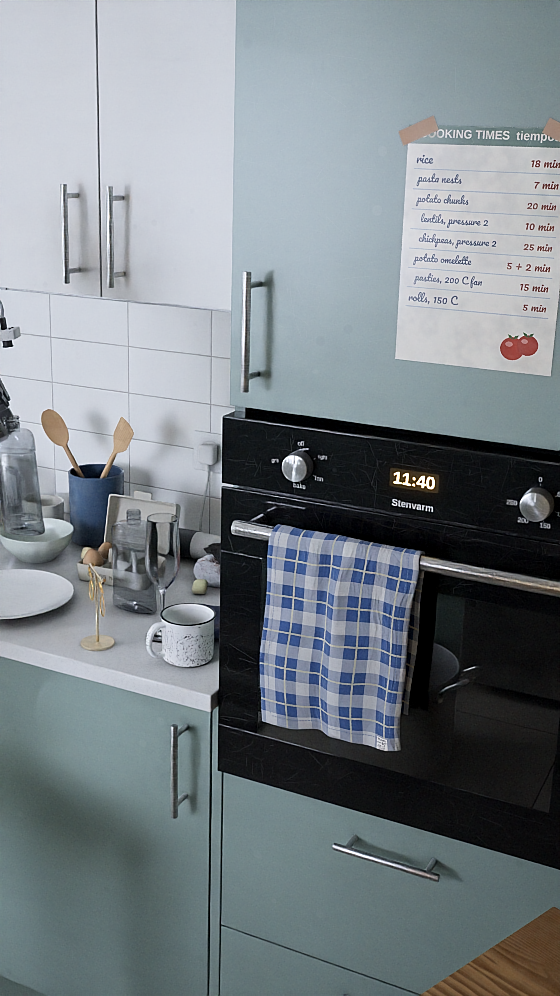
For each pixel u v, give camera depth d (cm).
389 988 181.1
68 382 249.2
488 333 146.7
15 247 206.5
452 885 170.9
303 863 182.2
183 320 232.4
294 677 163.4
